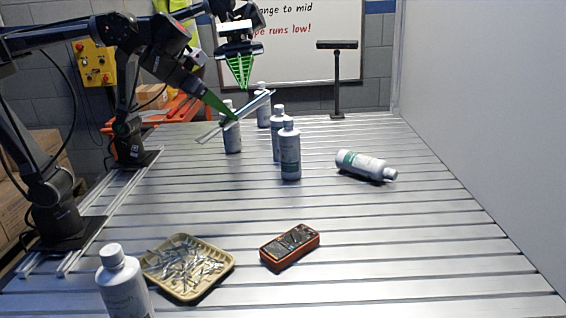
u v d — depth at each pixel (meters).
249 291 0.663
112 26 0.627
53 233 0.794
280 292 0.656
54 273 0.744
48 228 0.786
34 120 2.504
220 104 0.759
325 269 0.703
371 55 2.302
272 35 2.240
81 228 0.822
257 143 1.316
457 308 0.598
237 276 0.700
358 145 1.244
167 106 2.084
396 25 1.389
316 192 0.973
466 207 0.865
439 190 0.954
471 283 0.646
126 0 2.166
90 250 0.800
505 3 0.721
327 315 0.603
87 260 0.769
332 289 0.655
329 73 2.341
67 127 2.526
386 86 2.389
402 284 0.655
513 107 0.716
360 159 1.009
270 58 2.301
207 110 2.353
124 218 0.912
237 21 0.895
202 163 1.186
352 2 2.155
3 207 1.880
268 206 0.924
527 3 0.653
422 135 1.252
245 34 0.955
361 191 0.964
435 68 1.104
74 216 0.800
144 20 0.633
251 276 0.698
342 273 0.690
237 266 0.731
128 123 1.102
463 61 0.919
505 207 0.763
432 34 1.112
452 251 0.727
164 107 2.069
